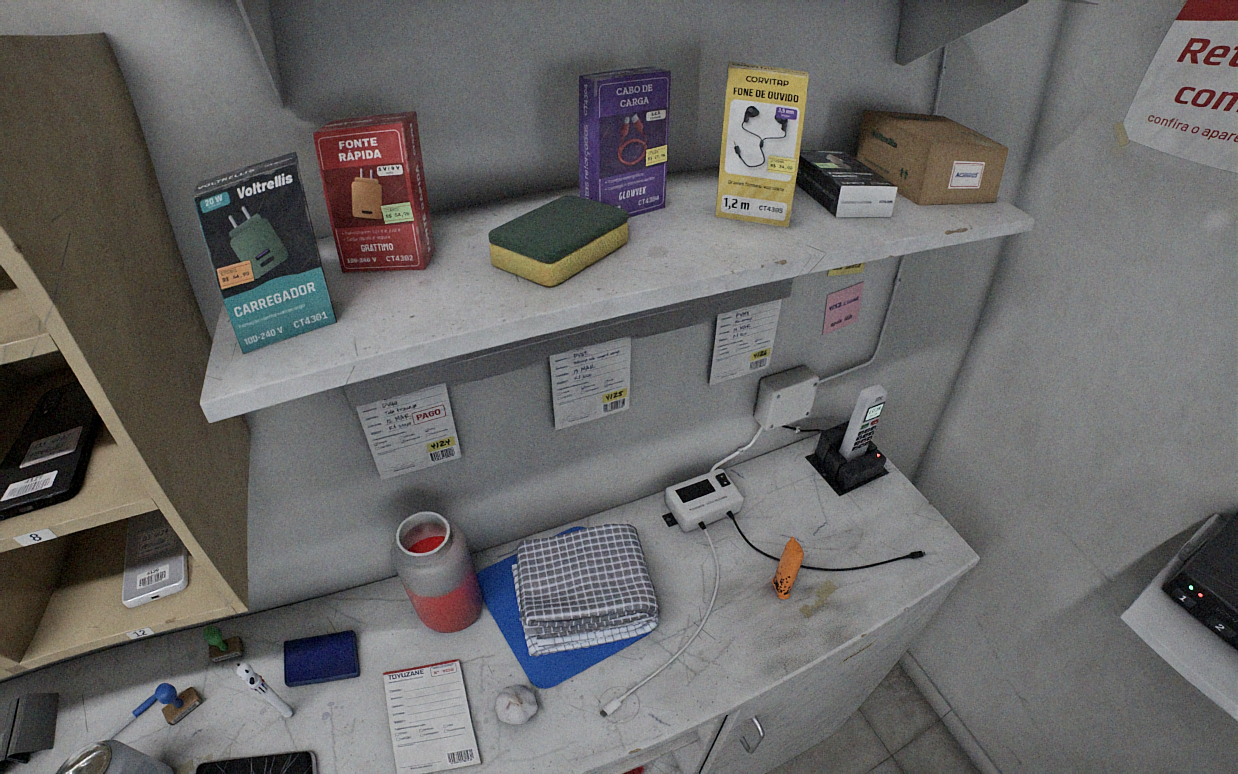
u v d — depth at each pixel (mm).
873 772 1322
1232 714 488
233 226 324
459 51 473
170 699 578
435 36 455
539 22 485
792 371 918
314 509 696
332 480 683
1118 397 831
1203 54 588
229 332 395
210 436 457
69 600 394
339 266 469
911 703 1473
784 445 1048
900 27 628
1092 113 740
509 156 554
